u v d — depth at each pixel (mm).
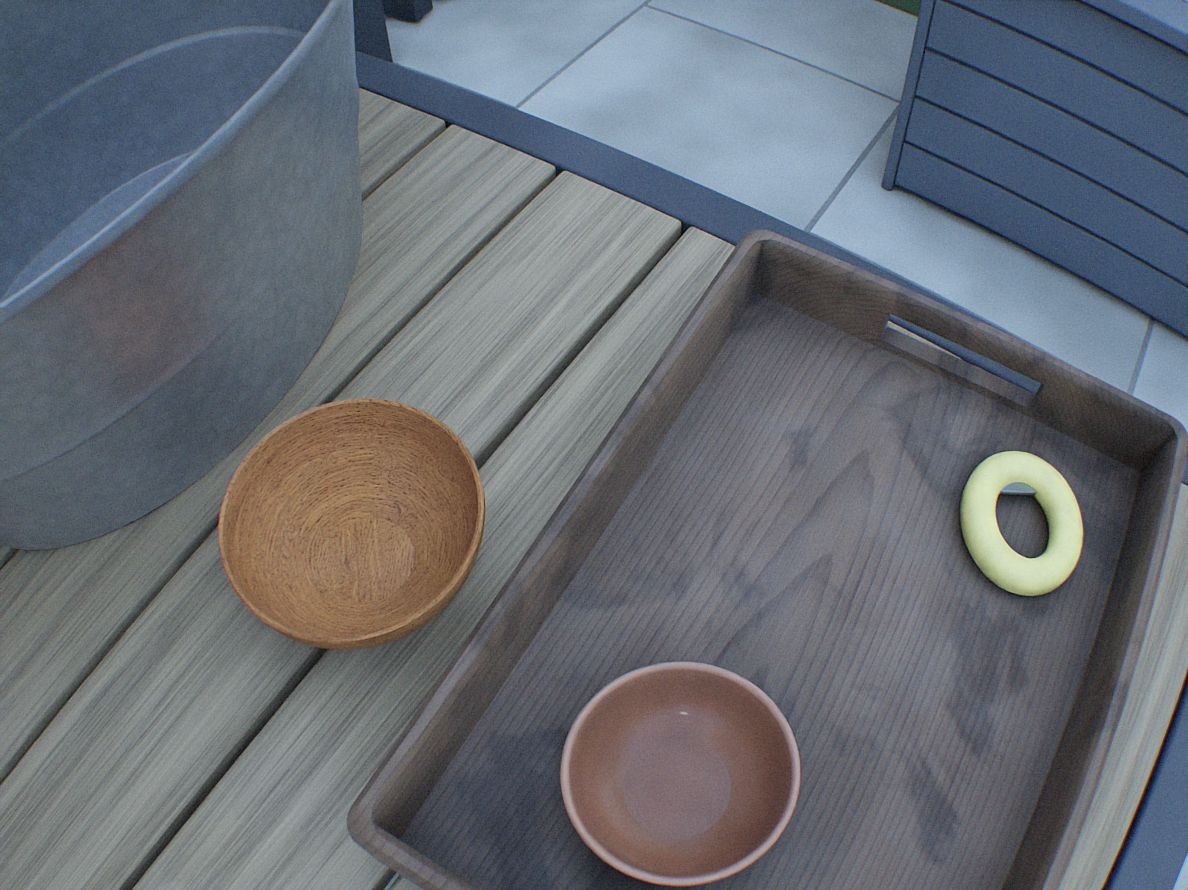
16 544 460
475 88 1837
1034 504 463
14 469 389
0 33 491
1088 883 365
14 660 437
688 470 480
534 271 564
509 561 465
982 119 1416
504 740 409
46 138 558
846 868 373
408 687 432
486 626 394
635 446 454
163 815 396
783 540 458
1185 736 398
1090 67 1223
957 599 437
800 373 510
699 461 483
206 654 441
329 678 434
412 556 459
